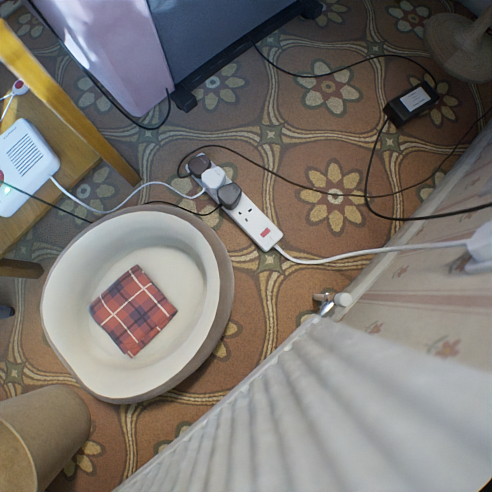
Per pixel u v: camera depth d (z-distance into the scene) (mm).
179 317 676
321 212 735
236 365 677
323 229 728
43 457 441
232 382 671
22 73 317
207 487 261
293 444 225
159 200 746
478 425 112
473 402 125
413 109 730
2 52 278
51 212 747
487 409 115
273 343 685
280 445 248
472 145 734
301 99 789
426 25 817
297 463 198
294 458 206
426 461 119
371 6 852
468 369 153
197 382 672
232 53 763
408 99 735
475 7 831
